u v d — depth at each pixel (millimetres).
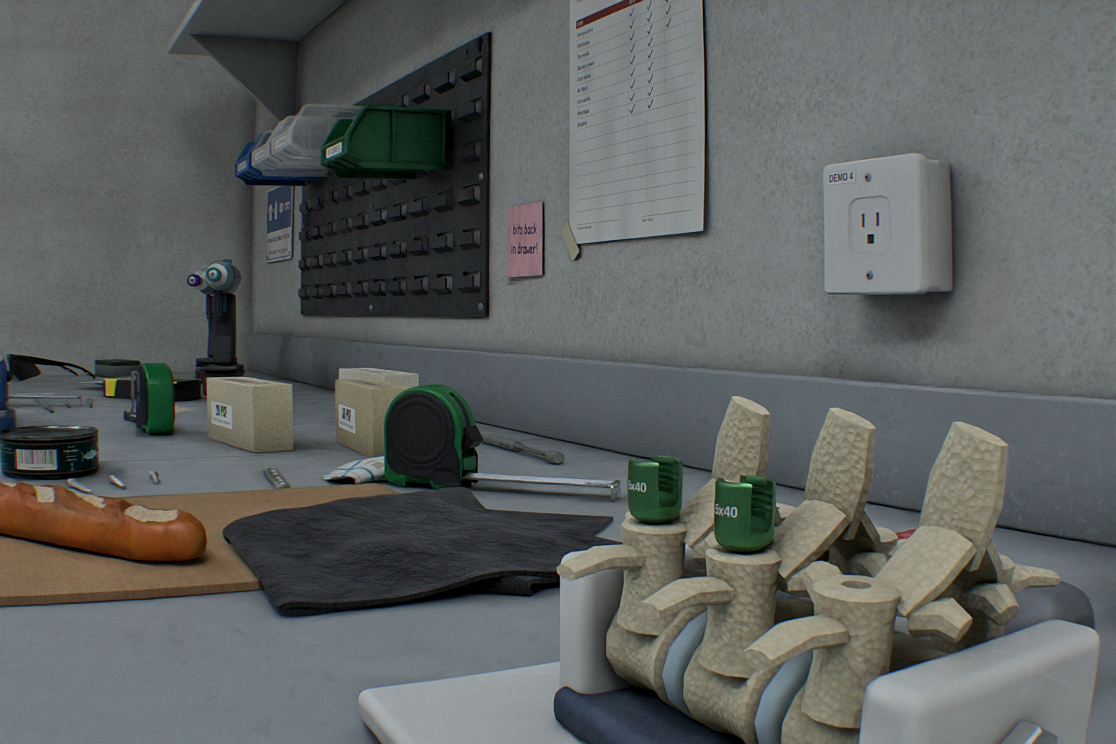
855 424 209
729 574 212
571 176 1009
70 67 1955
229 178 2154
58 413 1175
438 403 711
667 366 856
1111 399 501
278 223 1969
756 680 207
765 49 762
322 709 305
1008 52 566
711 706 220
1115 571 443
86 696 296
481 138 1177
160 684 315
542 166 1065
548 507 659
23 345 1932
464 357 1187
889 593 180
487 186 1169
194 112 2105
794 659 205
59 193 1960
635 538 245
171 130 2081
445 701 282
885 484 642
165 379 990
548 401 1020
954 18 601
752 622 211
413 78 1358
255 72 1820
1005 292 580
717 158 818
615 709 249
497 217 1154
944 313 622
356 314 1557
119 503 477
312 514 516
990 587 185
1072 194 534
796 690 199
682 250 862
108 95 2003
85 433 752
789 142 744
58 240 1964
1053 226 547
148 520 464
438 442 712
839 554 232
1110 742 253
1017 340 572
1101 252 518
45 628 360
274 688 321
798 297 741
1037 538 527
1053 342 549
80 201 1985
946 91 612
